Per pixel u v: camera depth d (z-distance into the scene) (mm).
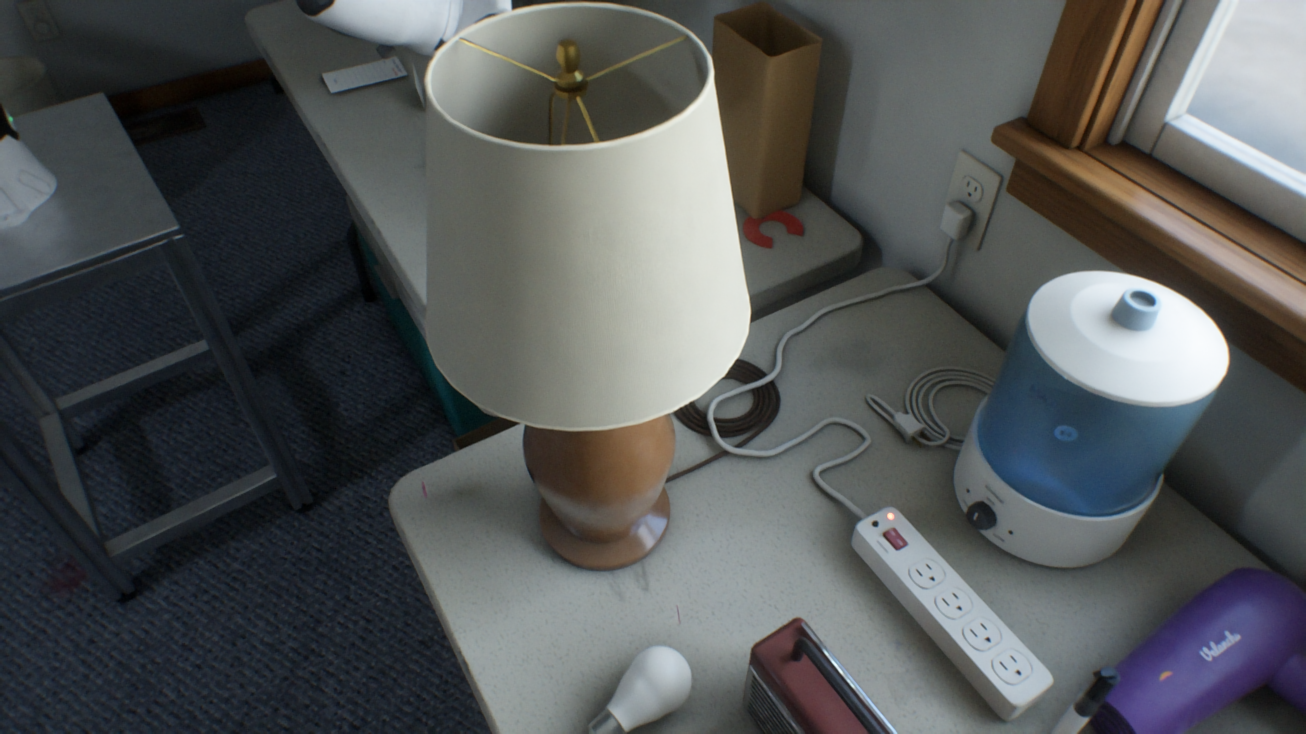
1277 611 812
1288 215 859
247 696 1617
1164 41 898
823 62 1290
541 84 727
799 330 1177
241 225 2545
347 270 2409
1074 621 900
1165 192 918
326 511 1884
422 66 1667
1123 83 926
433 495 1011
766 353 1157
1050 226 1048
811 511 991
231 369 1564
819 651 759
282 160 2763
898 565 905
